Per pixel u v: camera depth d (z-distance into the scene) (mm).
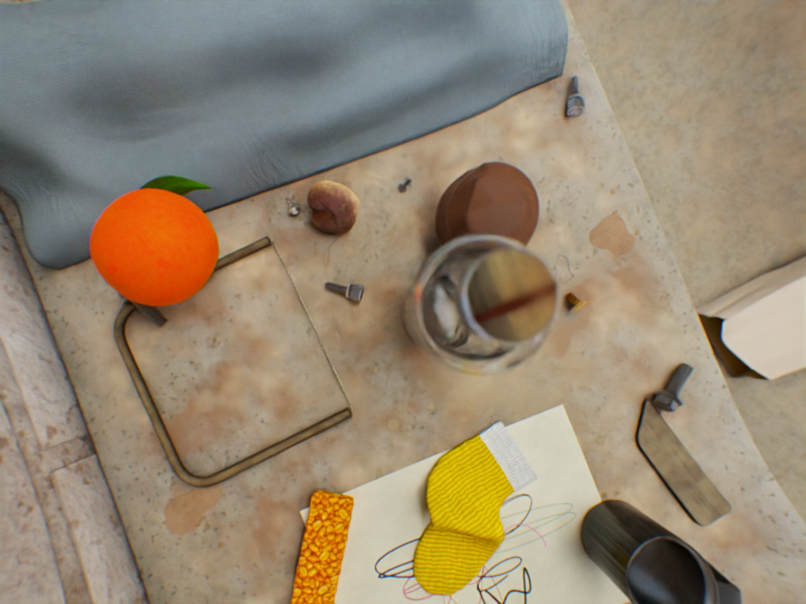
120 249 329
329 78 406
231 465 455
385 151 466
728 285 1238
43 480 398
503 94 459
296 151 436
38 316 457
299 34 371
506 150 465
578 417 455
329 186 418
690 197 1247
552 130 465
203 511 453
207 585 451
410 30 398
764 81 1257
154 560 452
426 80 420
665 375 456
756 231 1242
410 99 431
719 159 1250
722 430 453
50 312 461
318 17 366
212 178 428
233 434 456
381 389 457
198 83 380
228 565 451
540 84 466
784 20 1261
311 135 425
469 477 448
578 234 461
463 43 407
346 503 438
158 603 450
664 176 1249
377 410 456
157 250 335
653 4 1266
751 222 1243
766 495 451
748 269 1239
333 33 377
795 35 1260
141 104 380
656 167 1250
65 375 461
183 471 447
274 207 464
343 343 459
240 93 399
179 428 456
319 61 393
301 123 414
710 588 368
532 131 465
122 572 437
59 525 397
